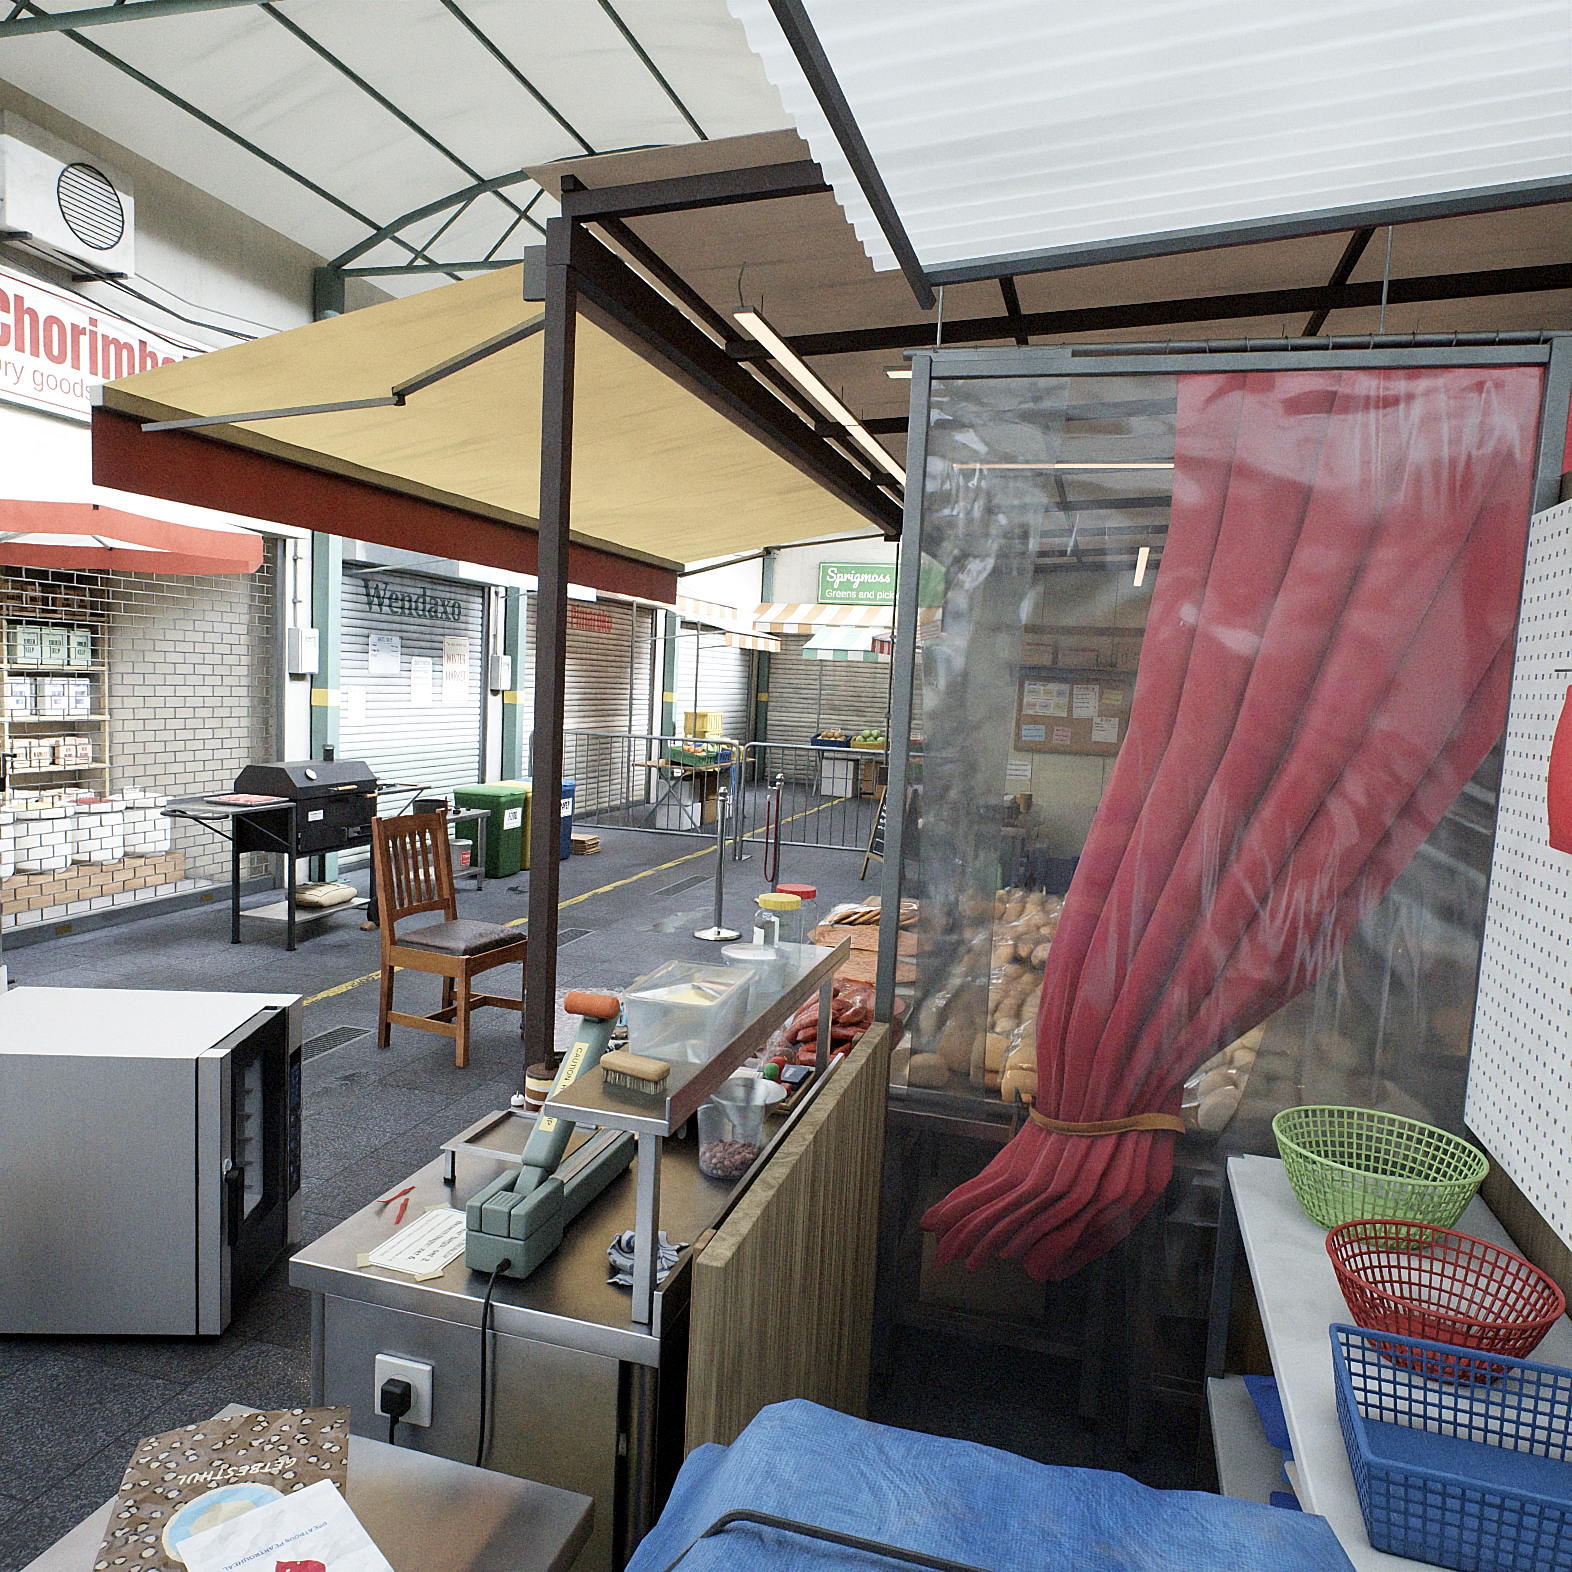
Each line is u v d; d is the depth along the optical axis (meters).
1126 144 1.700
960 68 1.473
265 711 8.197
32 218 5.686
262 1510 1.253
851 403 4.283
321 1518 1.248
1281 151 1.723
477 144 7.314
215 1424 1.392
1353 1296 1.417
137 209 6.651
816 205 2.559
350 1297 1.554
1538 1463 1.222
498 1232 1.540
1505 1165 1.711
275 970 6.118
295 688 8.229
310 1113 4.227
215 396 3.079
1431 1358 1.349
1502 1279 1.469
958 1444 1.017
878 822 9.807
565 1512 1.278
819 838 12.328
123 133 6.340
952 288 3.082
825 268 2.935
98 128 6.240
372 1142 4.001
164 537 4.313
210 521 4.715
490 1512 1.273
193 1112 2.718
